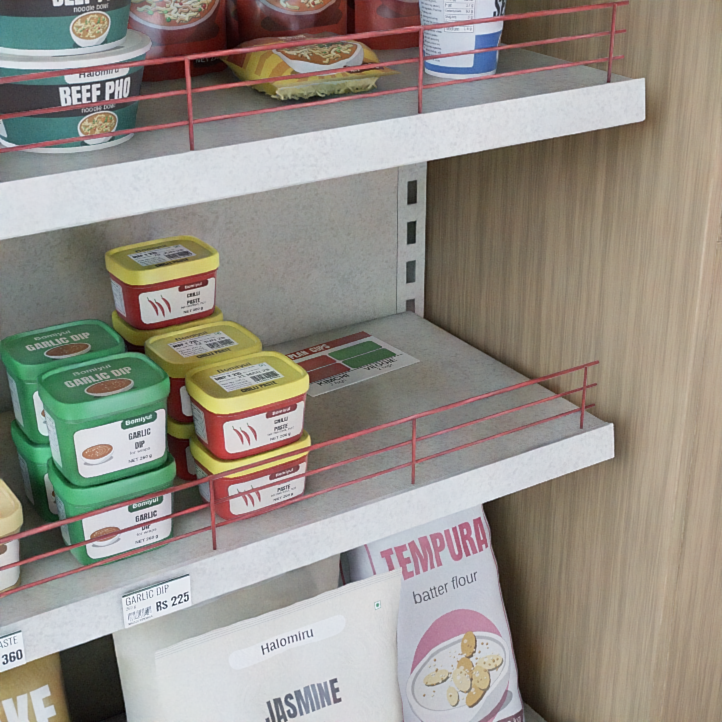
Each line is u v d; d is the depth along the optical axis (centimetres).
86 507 106.8
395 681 127.5
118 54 94.5
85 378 107.5
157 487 109.5
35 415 111.6
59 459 107.5
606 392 139.4
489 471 125.2
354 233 151.9
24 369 109.3
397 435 131.0
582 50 130.4
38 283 132.7
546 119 113.0
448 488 122.9
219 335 123.4
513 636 165.8
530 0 135.3
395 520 120.4
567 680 157.8
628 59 125.3
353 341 151.6
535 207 142.4
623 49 125.5
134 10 115.2
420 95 106.8
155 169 94.8
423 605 143.2
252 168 98.9
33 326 134.1
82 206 92.4
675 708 148.1
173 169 95.5
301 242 148.4
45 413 107.4
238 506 115.6
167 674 115.4
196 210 139.6
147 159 94.3
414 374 143.9
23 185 89.9
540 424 133.2
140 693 126.1
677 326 127.9
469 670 146.5
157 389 106.0
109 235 135.1
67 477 107.0
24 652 103.3
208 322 126.4
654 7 120.9
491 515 163.7
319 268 151.0
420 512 121.7
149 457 108.3
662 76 122.0
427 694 143.9
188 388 114.4
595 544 147.0
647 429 135.1
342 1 126.8
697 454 133.4
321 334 153.9
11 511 103.7
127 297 122.9
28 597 105.8
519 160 142.8
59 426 104.7
